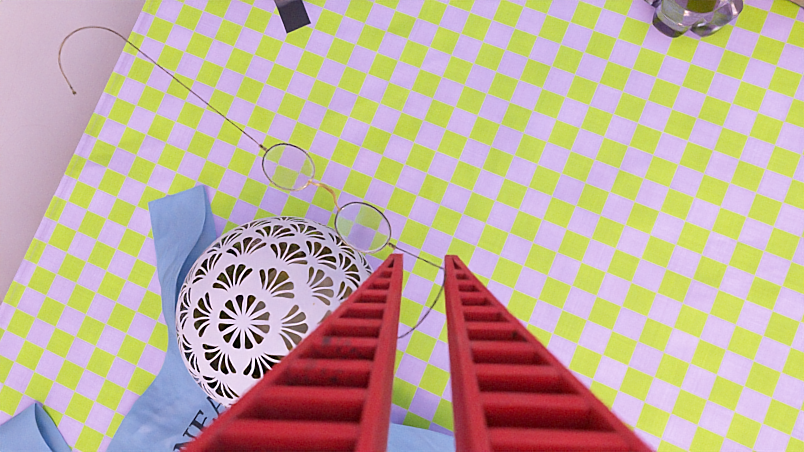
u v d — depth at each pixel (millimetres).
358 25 468
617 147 434
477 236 438
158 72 481
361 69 463
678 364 412
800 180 418
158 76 481
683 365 411
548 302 426
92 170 477
